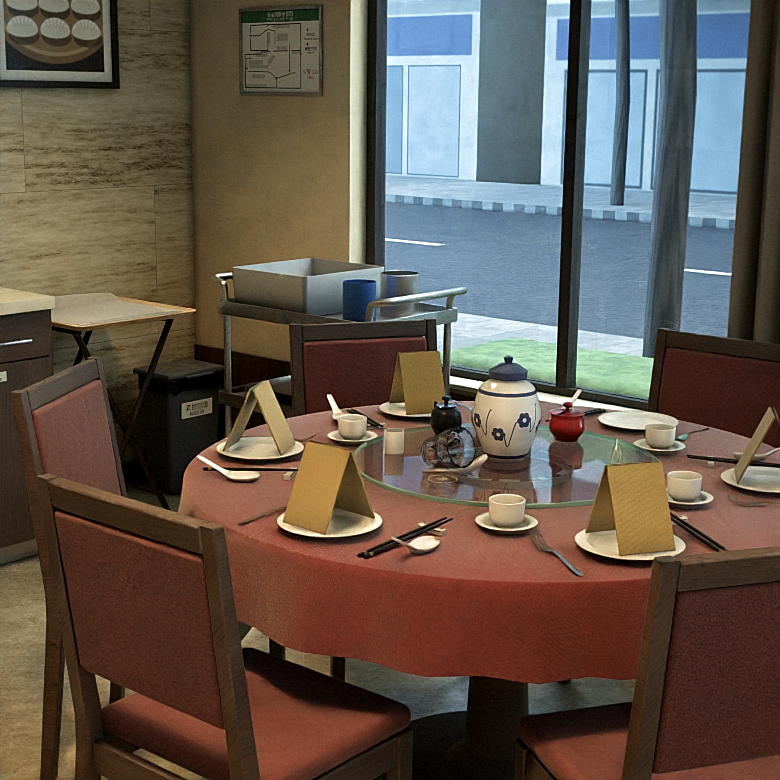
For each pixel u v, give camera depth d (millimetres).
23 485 4510
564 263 4521
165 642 2194
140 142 5324
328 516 2487
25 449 2960
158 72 5340
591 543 2472
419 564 2383
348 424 3174
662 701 1999
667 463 3063
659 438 3124
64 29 4972
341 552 2441
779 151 3789
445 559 2410
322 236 5115
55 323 4562
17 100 4882
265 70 5176
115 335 5372
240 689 2128
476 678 3051
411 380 3445
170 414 5284
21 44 4847
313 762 2301
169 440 5312
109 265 5299
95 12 5063
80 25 5021
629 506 2407
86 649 2358
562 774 2281
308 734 2378
